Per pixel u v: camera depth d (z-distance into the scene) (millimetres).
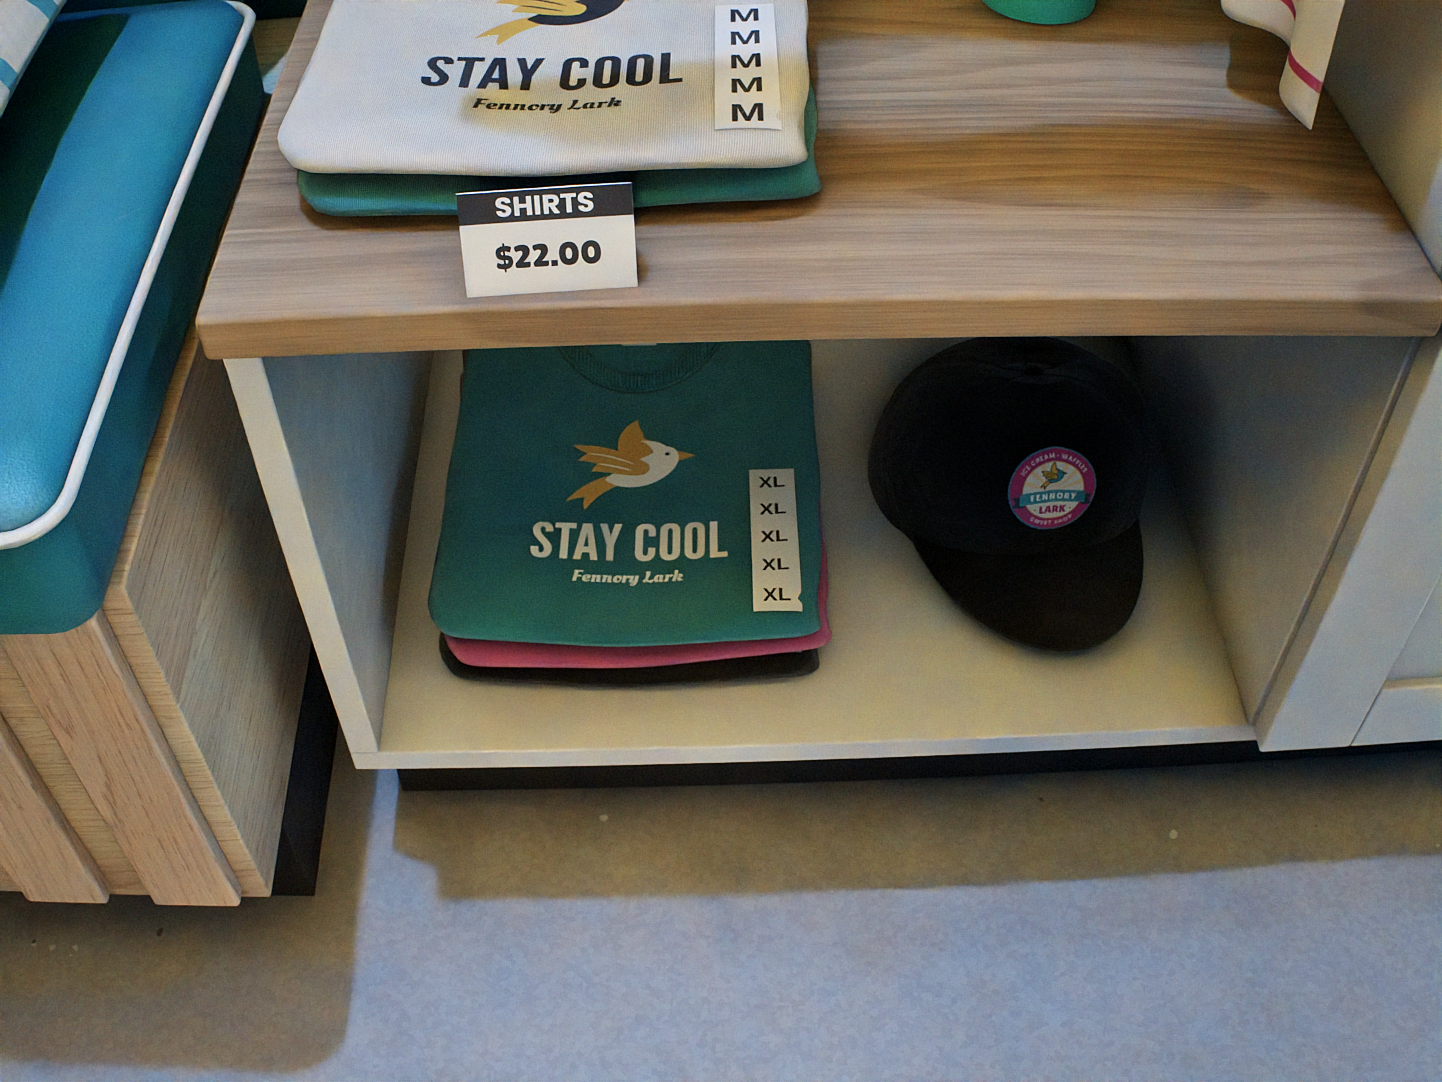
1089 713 899
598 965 909
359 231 649
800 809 982
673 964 909
